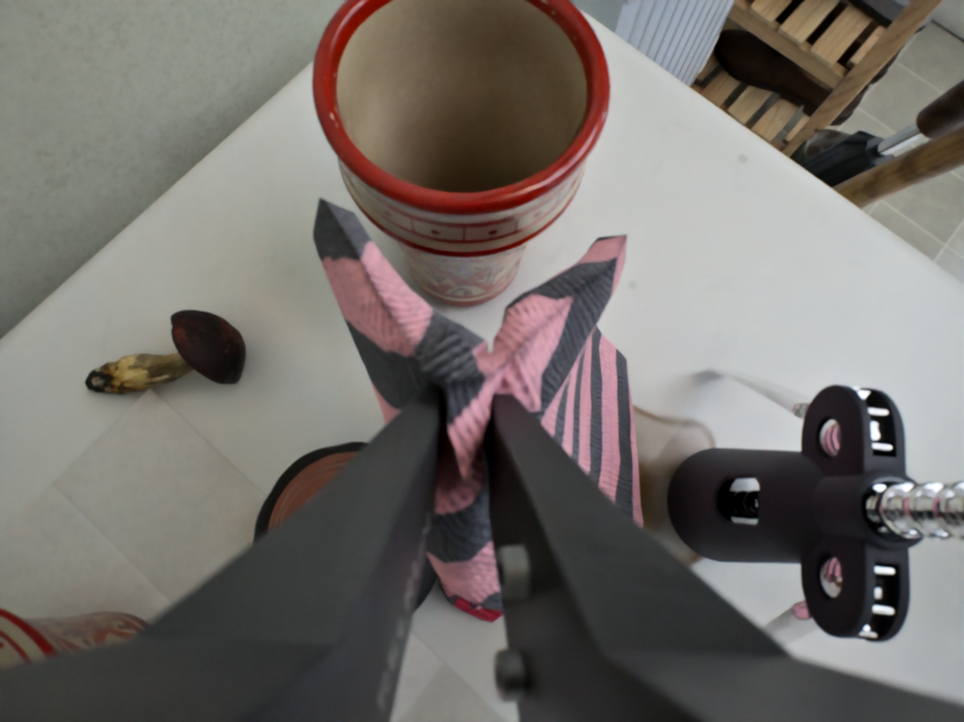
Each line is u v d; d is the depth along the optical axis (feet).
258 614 0.169
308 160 0.943
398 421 0.283
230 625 0.165
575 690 0.183
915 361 0.885
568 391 0.489
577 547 0.204
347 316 0.472
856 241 0.929
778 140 4.172
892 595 0.478
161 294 0.886
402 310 0.338
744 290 0.906
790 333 0.891
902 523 0.453
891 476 0.479
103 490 0.817
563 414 0.467
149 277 0.892
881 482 0.478
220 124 1.233
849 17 3.251
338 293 0.472
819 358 0.883
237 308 0.883
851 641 0.791
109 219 1.171
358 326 0.418
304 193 0.929
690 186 0.946
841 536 0.506
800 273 0.914
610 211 0.933
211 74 1.132
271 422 0.844
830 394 0.545
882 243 0.929
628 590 0.186
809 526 0.536
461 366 0.298
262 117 0.963
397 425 0.279
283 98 0.972
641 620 0.175
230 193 0.927
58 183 1.033
